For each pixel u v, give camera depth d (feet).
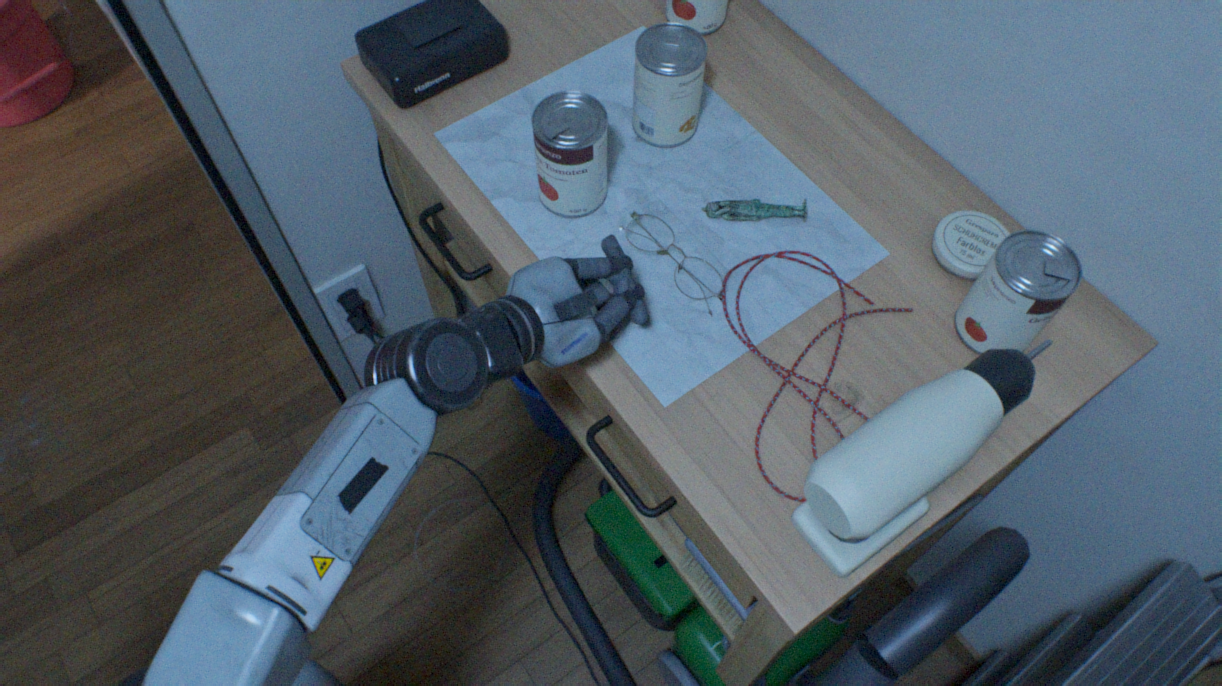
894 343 2.867
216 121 3.384
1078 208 2.881
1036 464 3.741
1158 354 2.918
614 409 2.763
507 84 3.421
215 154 3.491
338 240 4.345
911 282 2.984
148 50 3.188
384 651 5.222
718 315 2.912
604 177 3.030
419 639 5.257
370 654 5.213
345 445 1.970
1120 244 2.818
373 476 1.987
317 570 1.864
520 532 5.580
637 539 4.897
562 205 3.047
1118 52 2.492
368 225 4.397
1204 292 2.658
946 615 2.059
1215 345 2.721
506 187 3.169
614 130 3.305
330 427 2.093
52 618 5.302
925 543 4.587
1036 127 2.854
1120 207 2.748
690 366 2.818
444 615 5.326
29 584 5.400
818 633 4.653
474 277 3.377
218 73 3.290
